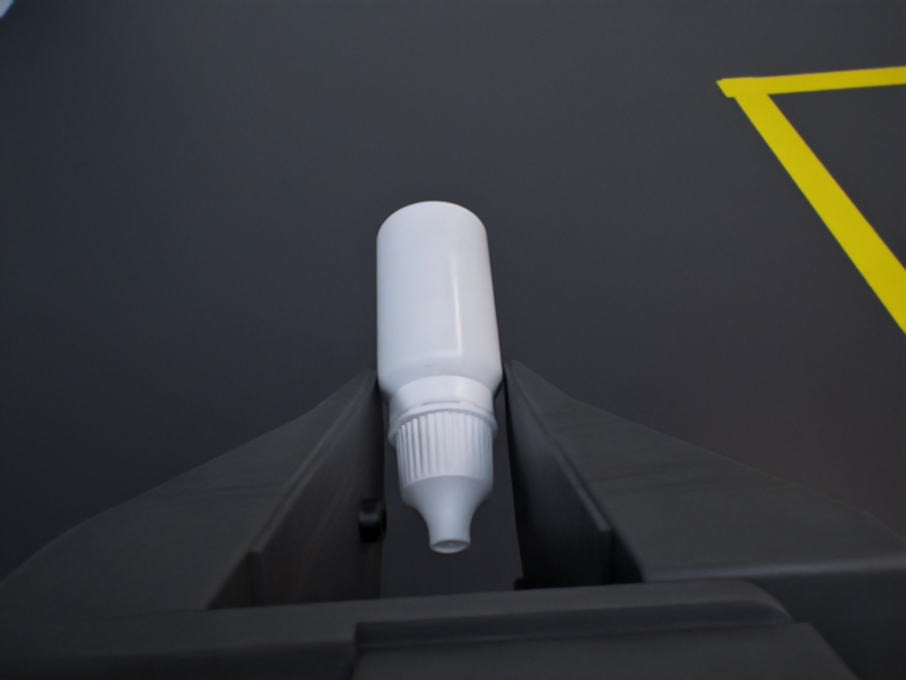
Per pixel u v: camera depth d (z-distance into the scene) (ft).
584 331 0.980
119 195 1.210
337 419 0.327
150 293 1.047
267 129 1.344
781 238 1.105
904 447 0.846
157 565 0.199
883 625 0.182
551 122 1.344
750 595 0.167
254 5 1.719
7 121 1.376
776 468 0.829
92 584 0.191
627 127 1.327
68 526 0.795
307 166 1.260
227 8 1.709
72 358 0.963
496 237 1.119
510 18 1.648
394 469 0.837
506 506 0.802
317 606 0.173
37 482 0.834
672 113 1.357
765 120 1.333
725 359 0.942
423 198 1.191
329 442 0.301
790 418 0.876
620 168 1.239
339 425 0.324
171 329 0.997
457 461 0.363
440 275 0.414
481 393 0.389
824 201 1.165
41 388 0.929
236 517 0.227
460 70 1.486
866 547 0.185
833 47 1.521
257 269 1.078
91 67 1.519
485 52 1.538
